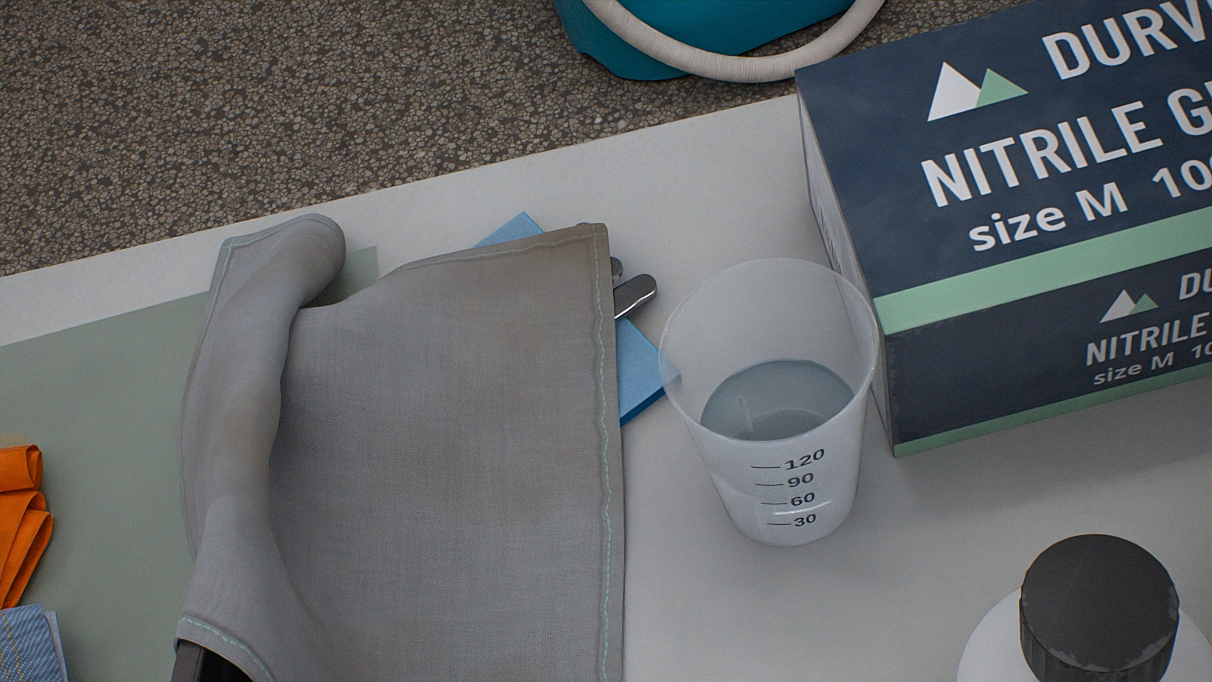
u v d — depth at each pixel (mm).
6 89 2226
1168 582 372
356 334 596
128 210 2037
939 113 571
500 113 1983
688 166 674
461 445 600
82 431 668
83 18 2275
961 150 560
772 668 542
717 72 1875
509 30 2062
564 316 627
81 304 710
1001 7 1893
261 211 1982
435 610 580
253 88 2112
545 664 559
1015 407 563
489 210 686
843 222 559
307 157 2017
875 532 561
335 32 2136
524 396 611
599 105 1952
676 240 653
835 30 1890
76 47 2242
